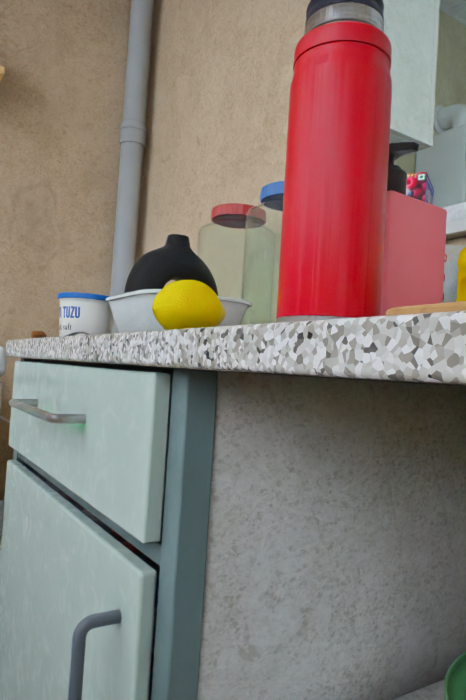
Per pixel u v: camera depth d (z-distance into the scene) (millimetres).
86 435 617
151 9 1829
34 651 726
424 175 603
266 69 1301
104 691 520
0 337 1662
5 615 879
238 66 1410
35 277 1717
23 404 715
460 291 580
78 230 1790
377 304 390
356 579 576
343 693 566
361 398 579
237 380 495
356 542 576
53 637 663
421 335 236
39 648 708
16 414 920
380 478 595
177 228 1636
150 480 477
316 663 546
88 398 620
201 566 468
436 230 483
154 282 919
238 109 1394
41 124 1727
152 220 1795
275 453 518
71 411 669
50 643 671
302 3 1201
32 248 1712
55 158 1750
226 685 489
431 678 642
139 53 1802
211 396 473
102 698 522
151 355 466
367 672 585
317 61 388
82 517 630
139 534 480
